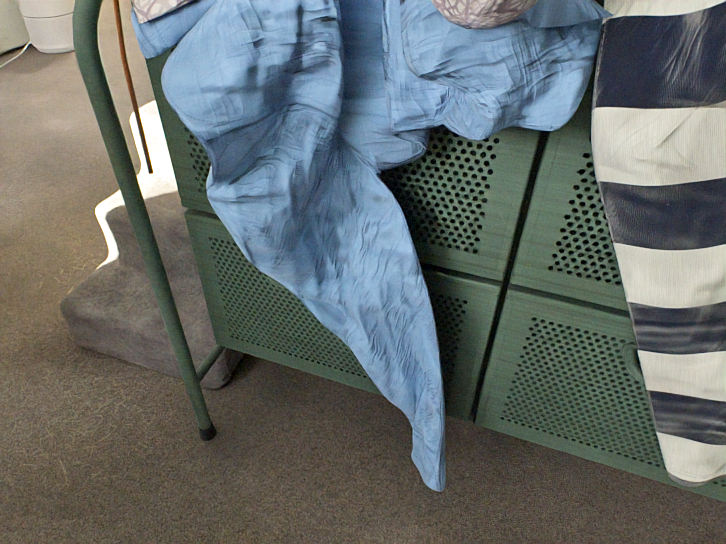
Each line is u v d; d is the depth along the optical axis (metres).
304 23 0.360
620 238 0.418
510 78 0.346
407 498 0.801
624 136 0.365
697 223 0.379
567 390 0.603
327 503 0.794
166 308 0.677
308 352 0.736
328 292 0.566
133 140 1.704
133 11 0.398
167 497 0.799
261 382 0.966
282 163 0.423
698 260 0.393
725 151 0.341
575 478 0.827
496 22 0.311
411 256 0.501
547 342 0.570
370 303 0.547
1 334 1.052
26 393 0.944
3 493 0.802
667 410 0.503
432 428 0.620
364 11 0.392
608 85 0.356
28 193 1.455
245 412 0.916
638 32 0.341
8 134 1.731
